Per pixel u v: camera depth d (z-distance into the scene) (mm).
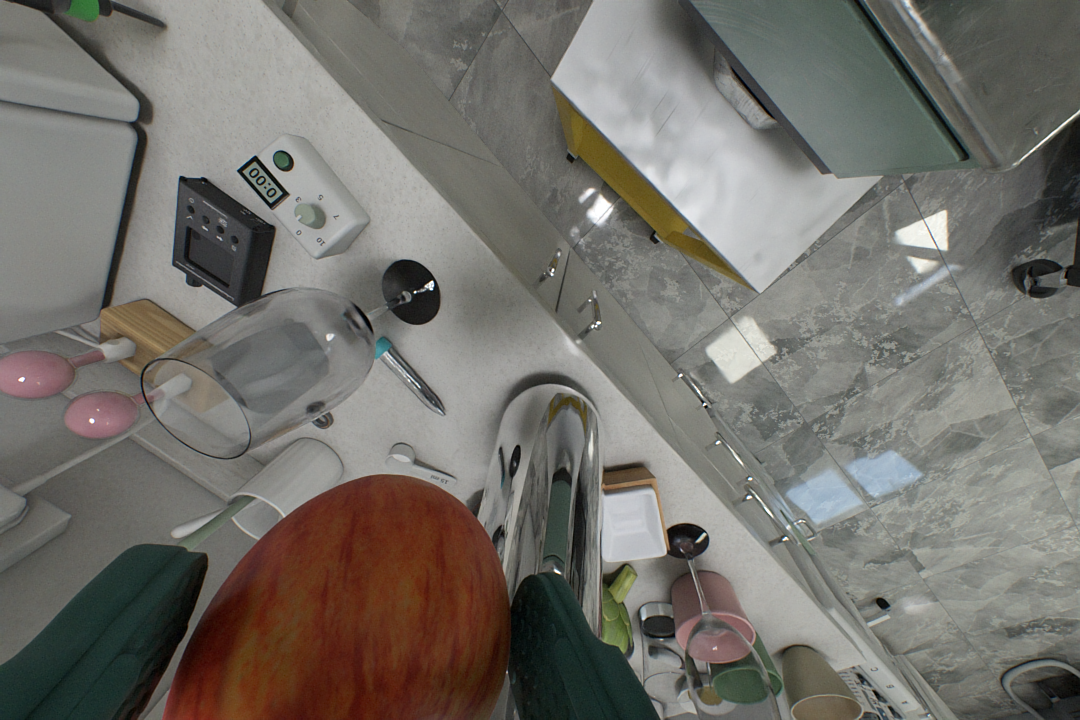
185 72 300
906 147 249
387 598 63
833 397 1303
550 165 1080
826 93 265
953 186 982
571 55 393
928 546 1559
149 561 54
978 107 197
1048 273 970
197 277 356
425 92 738
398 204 327
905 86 214
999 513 1438
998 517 1447
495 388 404
